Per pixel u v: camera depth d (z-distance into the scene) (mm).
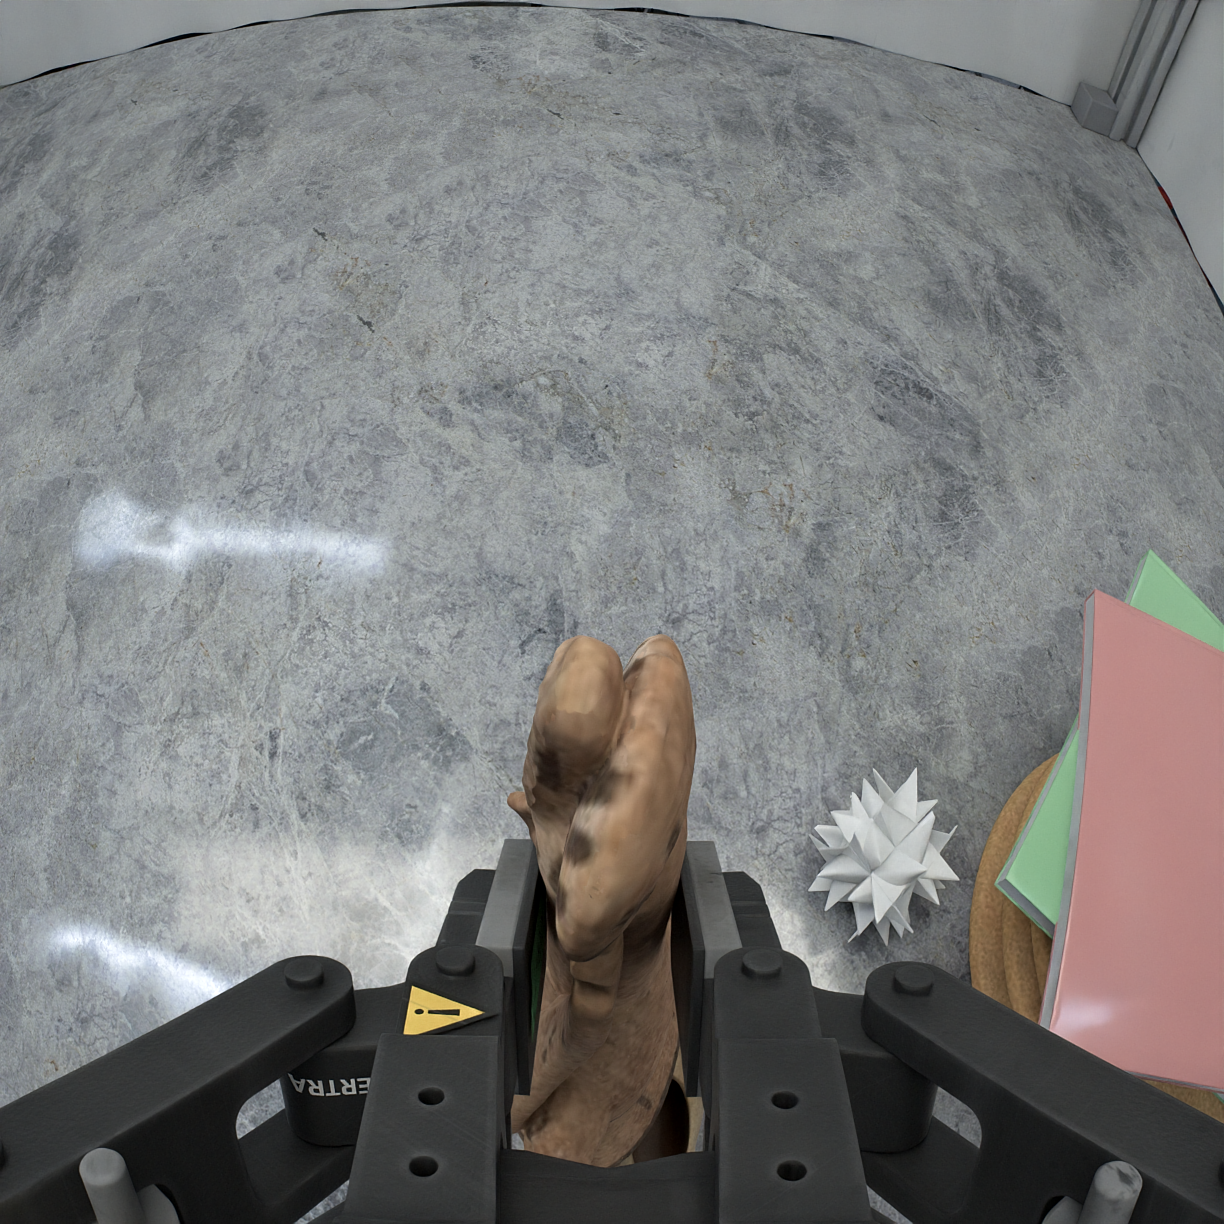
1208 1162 52
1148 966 240
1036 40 695
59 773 372
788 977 95
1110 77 704
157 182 591
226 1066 73
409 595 432
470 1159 59
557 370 505
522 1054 106
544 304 531
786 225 583
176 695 398
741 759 402
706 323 531
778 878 377
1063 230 623
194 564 433
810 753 405
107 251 552
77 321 517
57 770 372
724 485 474
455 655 419
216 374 495
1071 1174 61
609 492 467
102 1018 319
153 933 342
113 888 349
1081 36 670
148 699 396
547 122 628
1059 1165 62
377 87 650
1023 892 263
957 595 450
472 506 458
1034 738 413
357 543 444
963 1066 75
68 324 516
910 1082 86
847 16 719
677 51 695
